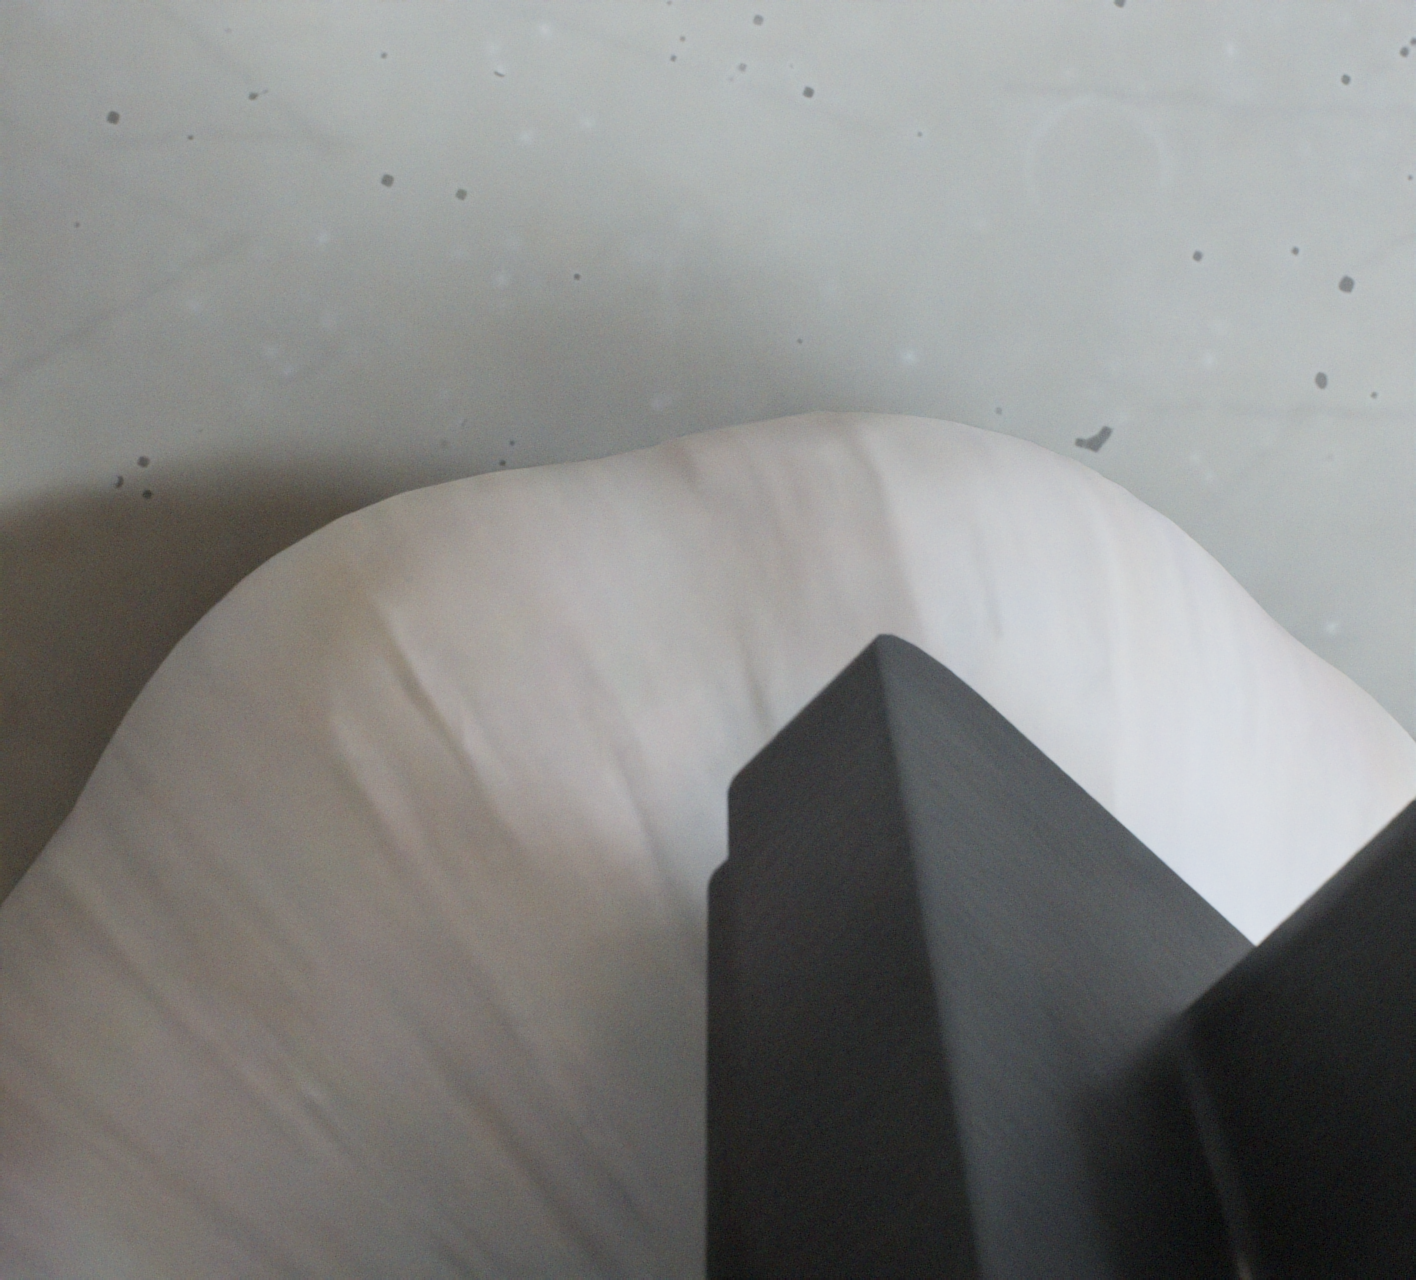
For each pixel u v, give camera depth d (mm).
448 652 80
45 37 102
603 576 82
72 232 104
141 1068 79
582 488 86
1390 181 115
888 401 112
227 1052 77
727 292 110
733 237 109
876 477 85
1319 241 114
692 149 108
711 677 79
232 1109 76
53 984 83
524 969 73
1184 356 114
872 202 110
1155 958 59
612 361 109
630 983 73
